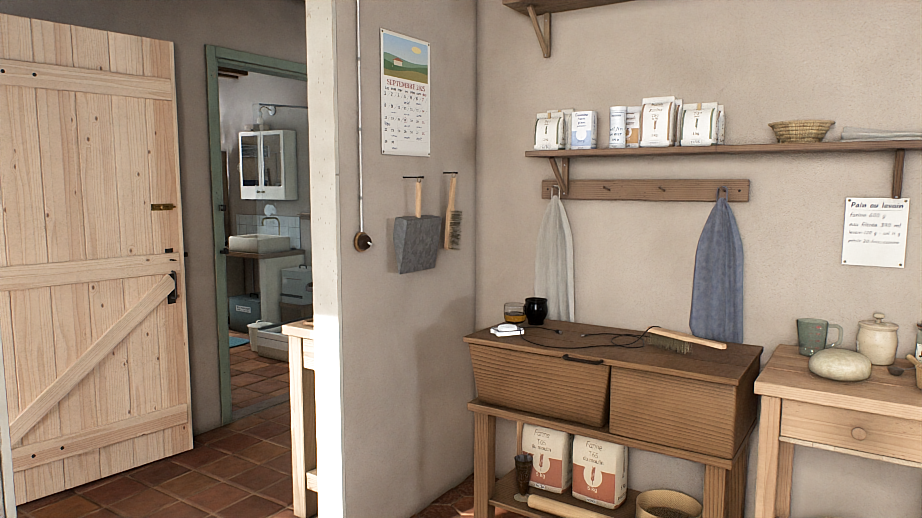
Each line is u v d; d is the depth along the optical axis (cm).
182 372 324.2
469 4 277.6
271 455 325.9
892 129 205.3
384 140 236.0
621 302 260.0
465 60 277.9
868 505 219.3
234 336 577.0
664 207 246.9
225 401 366.1
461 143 279.3
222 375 363.2
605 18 252.1
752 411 216.9
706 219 238.9
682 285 246.0
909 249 206.0
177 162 313.8
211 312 356.1
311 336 247.9
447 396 283.7
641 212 252.0
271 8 376.0
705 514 198.3
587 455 239.2
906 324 208.4
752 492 239.6
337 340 223.7
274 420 374.0
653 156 247.4
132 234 300.3
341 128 218.0
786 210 224.1
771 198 226.3
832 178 215.6
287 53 388.1
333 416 228.5
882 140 192.6
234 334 584.6
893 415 166.8
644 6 243.6
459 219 282.1
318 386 231.1
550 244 266.6
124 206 296.7
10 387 267.9
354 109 222.5
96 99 284.1
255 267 641.4
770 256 228.2
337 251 219.9
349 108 220.5
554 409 223.9
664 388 199.4
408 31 244.0
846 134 196.0
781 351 216.7
